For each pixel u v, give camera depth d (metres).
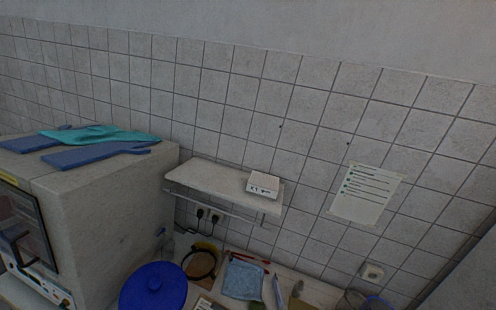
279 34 0.743
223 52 0.824
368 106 0.716
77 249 0.522
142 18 0.900
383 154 0.751
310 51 0.728
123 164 0.619
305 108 0.790
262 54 0.778
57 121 1.329
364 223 0.860
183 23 0.846
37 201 0.472
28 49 1.201
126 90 1.052
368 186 0.805
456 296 0.699
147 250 0.891
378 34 0.647
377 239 0.865
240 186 0.819
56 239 0.510
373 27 0.645
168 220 1.014
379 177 0.780
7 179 0.493
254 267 1.019
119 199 0.625
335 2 0.657
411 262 0.848
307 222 0.951
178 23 0.853
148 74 0.976
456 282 0.715
